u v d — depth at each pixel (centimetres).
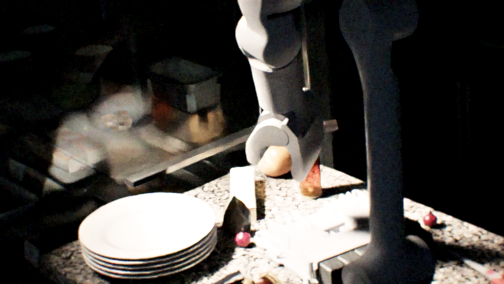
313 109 163.5
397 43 349.0
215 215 189.0
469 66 328.4
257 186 197.7
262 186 197.5
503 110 348.9
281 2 145.6
